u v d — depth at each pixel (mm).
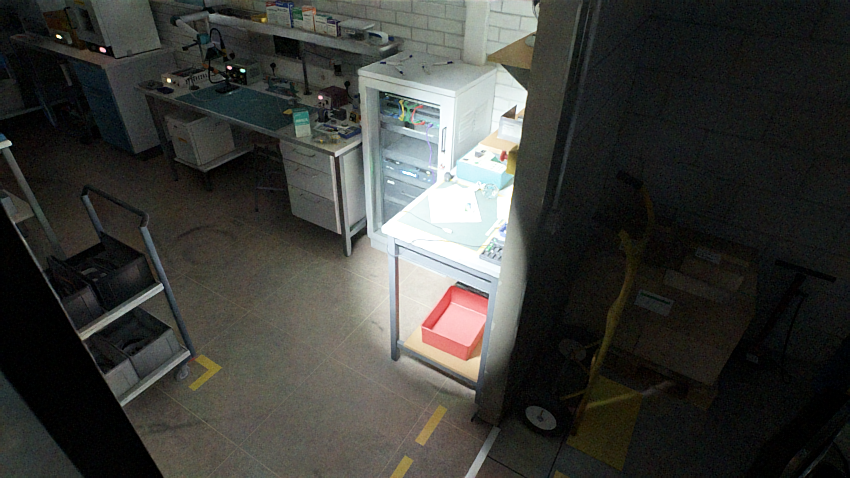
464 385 2380
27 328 423
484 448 2110
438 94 2359
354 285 2955
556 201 1565
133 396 2087
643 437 2175
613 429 2195
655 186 2520
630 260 1569
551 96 1295
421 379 2401
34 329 428
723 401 2344
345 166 2886
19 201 2929
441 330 2442
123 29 3710
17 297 408
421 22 2759
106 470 547
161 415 2194
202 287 2899
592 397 2333
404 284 2976
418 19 2760
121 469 565
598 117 1830
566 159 1475
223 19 3237
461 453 2090
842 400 1722
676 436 2184
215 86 3466
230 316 2712
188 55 4045
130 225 3398
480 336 2389
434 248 1900
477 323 2489
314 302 2824
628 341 2370
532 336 2207
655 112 2341
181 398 2270
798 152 2110
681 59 2170
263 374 2397
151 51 3948
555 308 2586
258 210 3603
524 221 1546
